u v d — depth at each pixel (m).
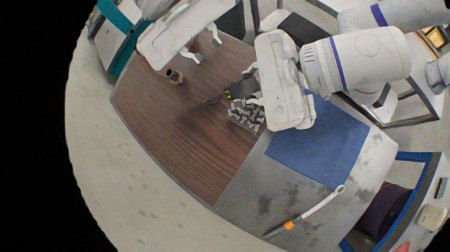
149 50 0.237
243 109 0.502
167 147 0.503
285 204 0.476
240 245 0.380
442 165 0.359
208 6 0.248
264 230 0.461
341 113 0.517
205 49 0.555
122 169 0.316
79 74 0.313
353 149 0.499
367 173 0.486
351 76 0.241
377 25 0.292
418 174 1.211
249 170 0.494
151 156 0.498
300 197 0.479
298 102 0.299
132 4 0.646
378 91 0.301
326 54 0.245
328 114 0.517
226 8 0.263
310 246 0.446
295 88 0.302
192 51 0.555
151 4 0.182
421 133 1.281
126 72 0.552
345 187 0.481
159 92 0.533
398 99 1.180
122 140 0.432
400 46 0.187
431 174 0.380
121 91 0.538
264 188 0.485
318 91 0.287
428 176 0.394
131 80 0.545
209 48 0.555
